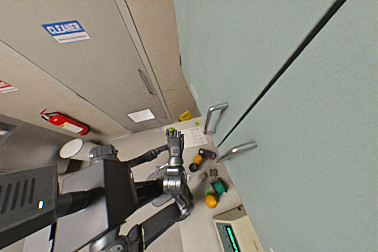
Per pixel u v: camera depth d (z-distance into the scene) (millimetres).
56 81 877
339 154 58
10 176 183
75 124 1242
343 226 65
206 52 189
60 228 288
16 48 660
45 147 1229
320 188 71
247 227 456
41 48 691
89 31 686
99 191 335
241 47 106
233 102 147
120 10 646
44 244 284
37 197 182
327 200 69
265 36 80
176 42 890
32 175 199
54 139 1335
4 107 945
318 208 76
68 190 342
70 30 659
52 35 656
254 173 144
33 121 1152
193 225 573
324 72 55
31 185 189
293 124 77
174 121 2034
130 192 443
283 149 91
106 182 353
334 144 59
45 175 209
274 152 101
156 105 1485
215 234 548
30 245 285
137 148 1800
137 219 1260
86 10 611
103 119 1435
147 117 1686
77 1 577
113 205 332
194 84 342
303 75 64
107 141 1918
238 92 130
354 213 59
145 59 926
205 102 277
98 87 1024
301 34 60
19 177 188
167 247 1114
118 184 401
